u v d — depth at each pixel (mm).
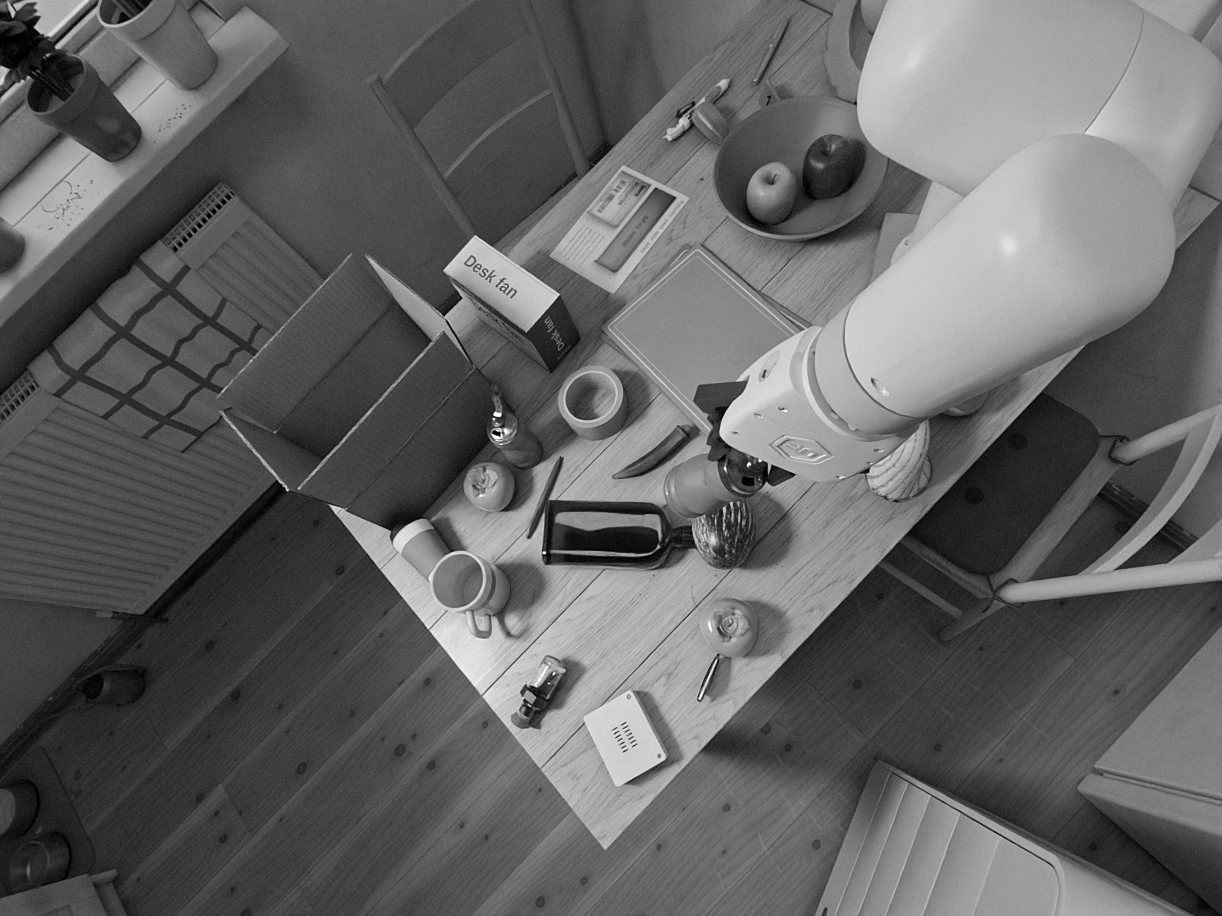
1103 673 1317
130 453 1411
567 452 906
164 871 1675
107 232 1178
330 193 1427
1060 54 211
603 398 915
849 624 1454
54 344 1201
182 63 1020
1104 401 1206
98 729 1838
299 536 1857
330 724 1678
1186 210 799
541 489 899
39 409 1212
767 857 1367
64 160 1093
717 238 943
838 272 884
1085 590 786
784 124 921
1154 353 1047
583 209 1013
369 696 1674
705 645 791
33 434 1240
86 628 1766
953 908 723
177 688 1815
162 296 1227
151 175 1061
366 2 1225
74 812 1779
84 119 978
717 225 949
